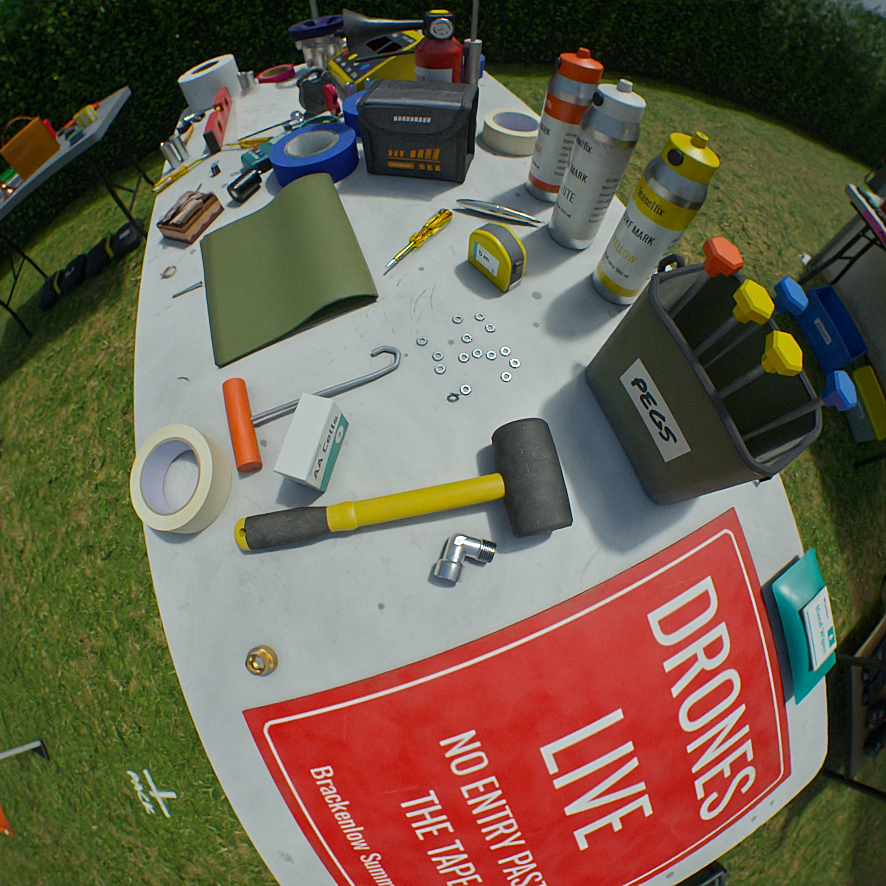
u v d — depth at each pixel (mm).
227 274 425
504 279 400
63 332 1285
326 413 316
